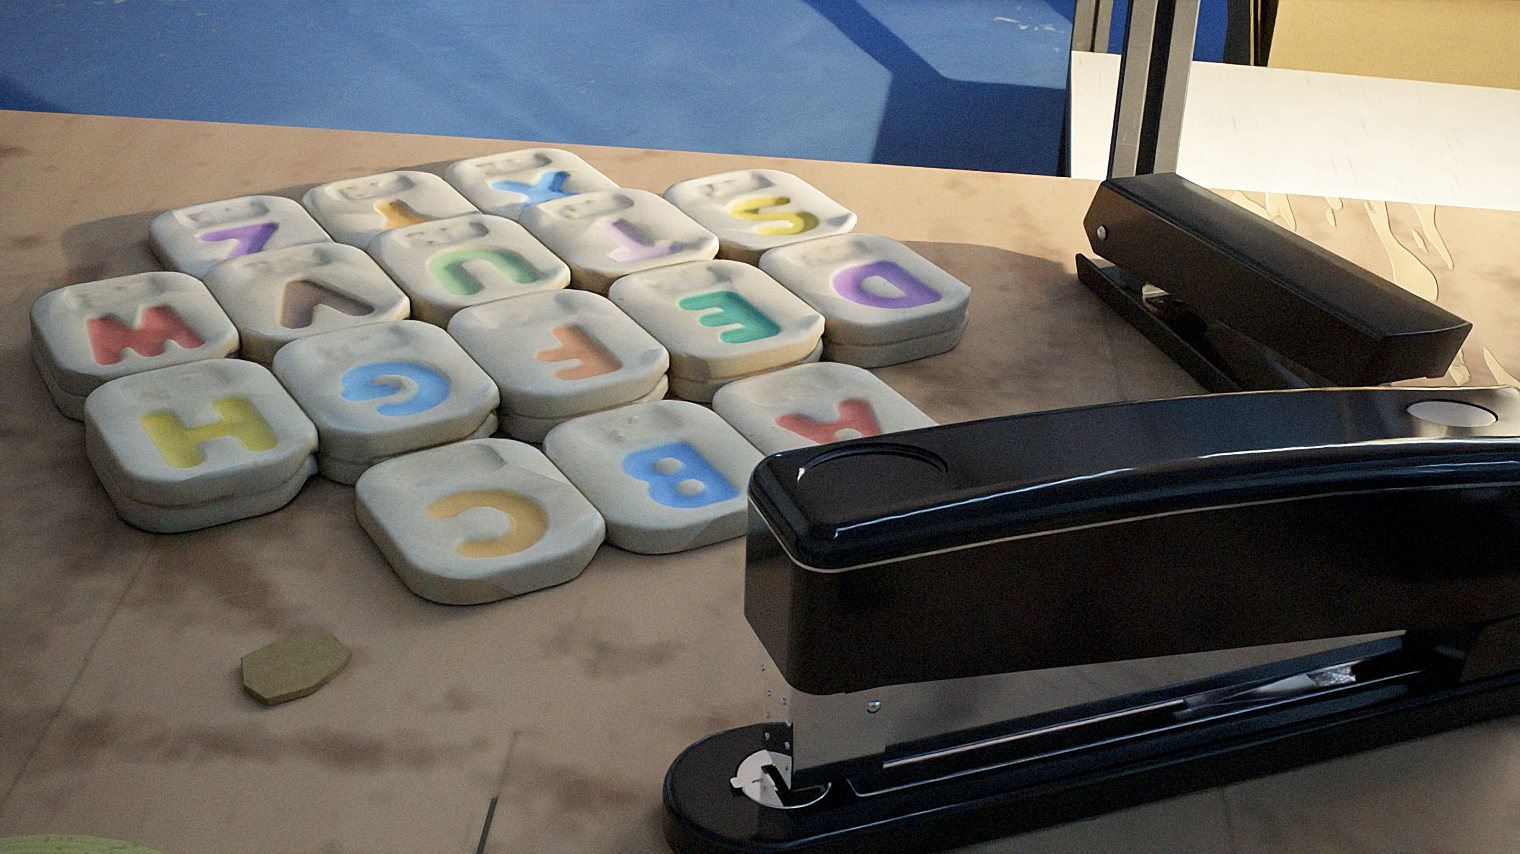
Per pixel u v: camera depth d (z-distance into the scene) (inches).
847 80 130.44
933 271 31.23
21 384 28.43
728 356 28.39
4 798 20.57
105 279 29.75
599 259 31.05
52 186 34.81
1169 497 19.36
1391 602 21.25
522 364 27.86
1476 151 97.16
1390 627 21.43
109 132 37.16
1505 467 20.95
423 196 33.97
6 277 31.51
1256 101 102.10
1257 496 19.76
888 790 20.35
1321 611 20.91
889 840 20.01
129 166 35.73
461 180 34.68
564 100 125.11
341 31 135.56
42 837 16.88
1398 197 91.34
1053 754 20.97
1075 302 32.19
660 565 24.96
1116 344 30.91
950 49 136.95
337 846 20.17
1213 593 20.18
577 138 119.42
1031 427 19.94
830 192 35.83
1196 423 20.30
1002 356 30.39
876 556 18.35
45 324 28.33
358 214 33.20
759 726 21.21
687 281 30.66
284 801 20.74
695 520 25.14
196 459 25.34
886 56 135.06
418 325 28.76
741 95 127.12
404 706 22.24
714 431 27.16
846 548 18.22
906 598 18.72
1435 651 22.64
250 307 29.11
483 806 20.81
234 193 34.80
